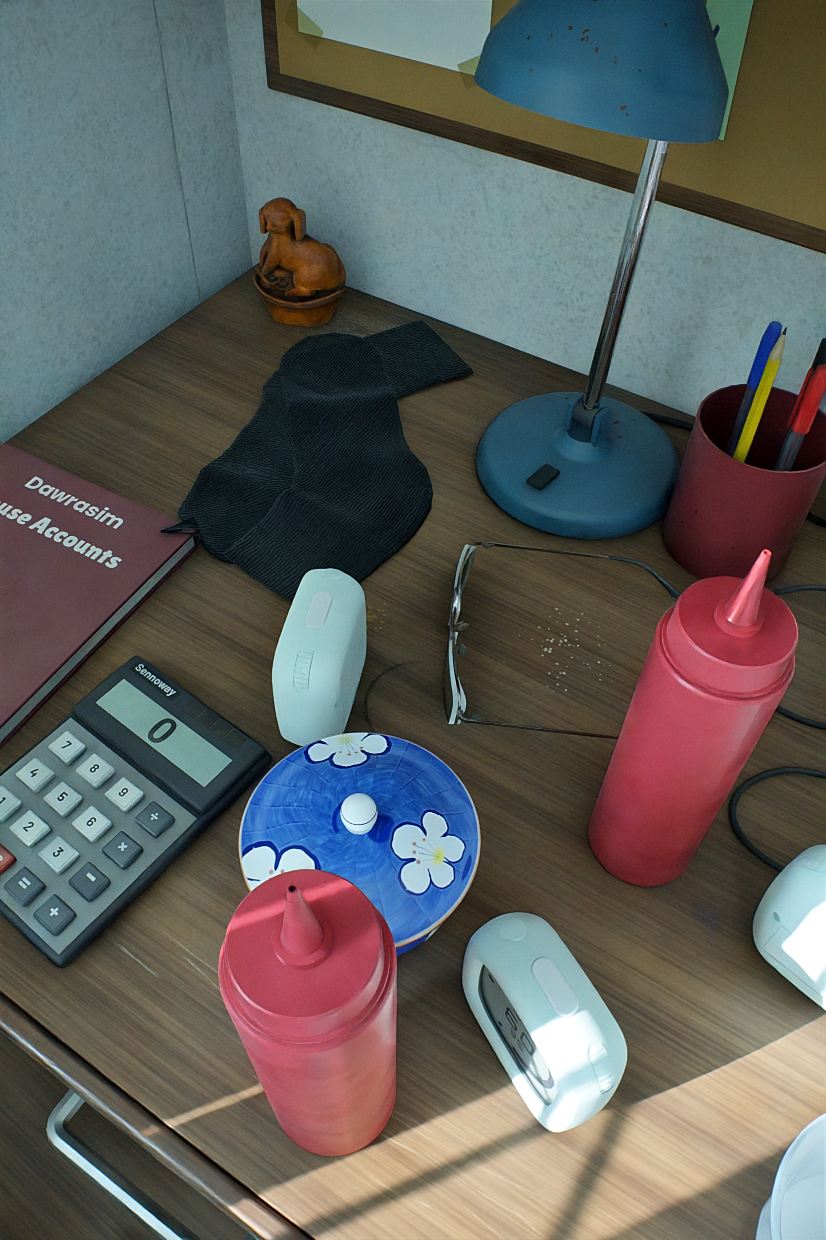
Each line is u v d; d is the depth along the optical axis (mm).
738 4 493
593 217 639
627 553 606
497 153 632
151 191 708
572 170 610
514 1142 390
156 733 495
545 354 737
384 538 603
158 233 734
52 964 434
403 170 697
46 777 479
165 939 443
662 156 498
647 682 372
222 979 278
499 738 516
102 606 552
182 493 636
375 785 412
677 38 380
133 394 703
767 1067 409
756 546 559
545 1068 369
